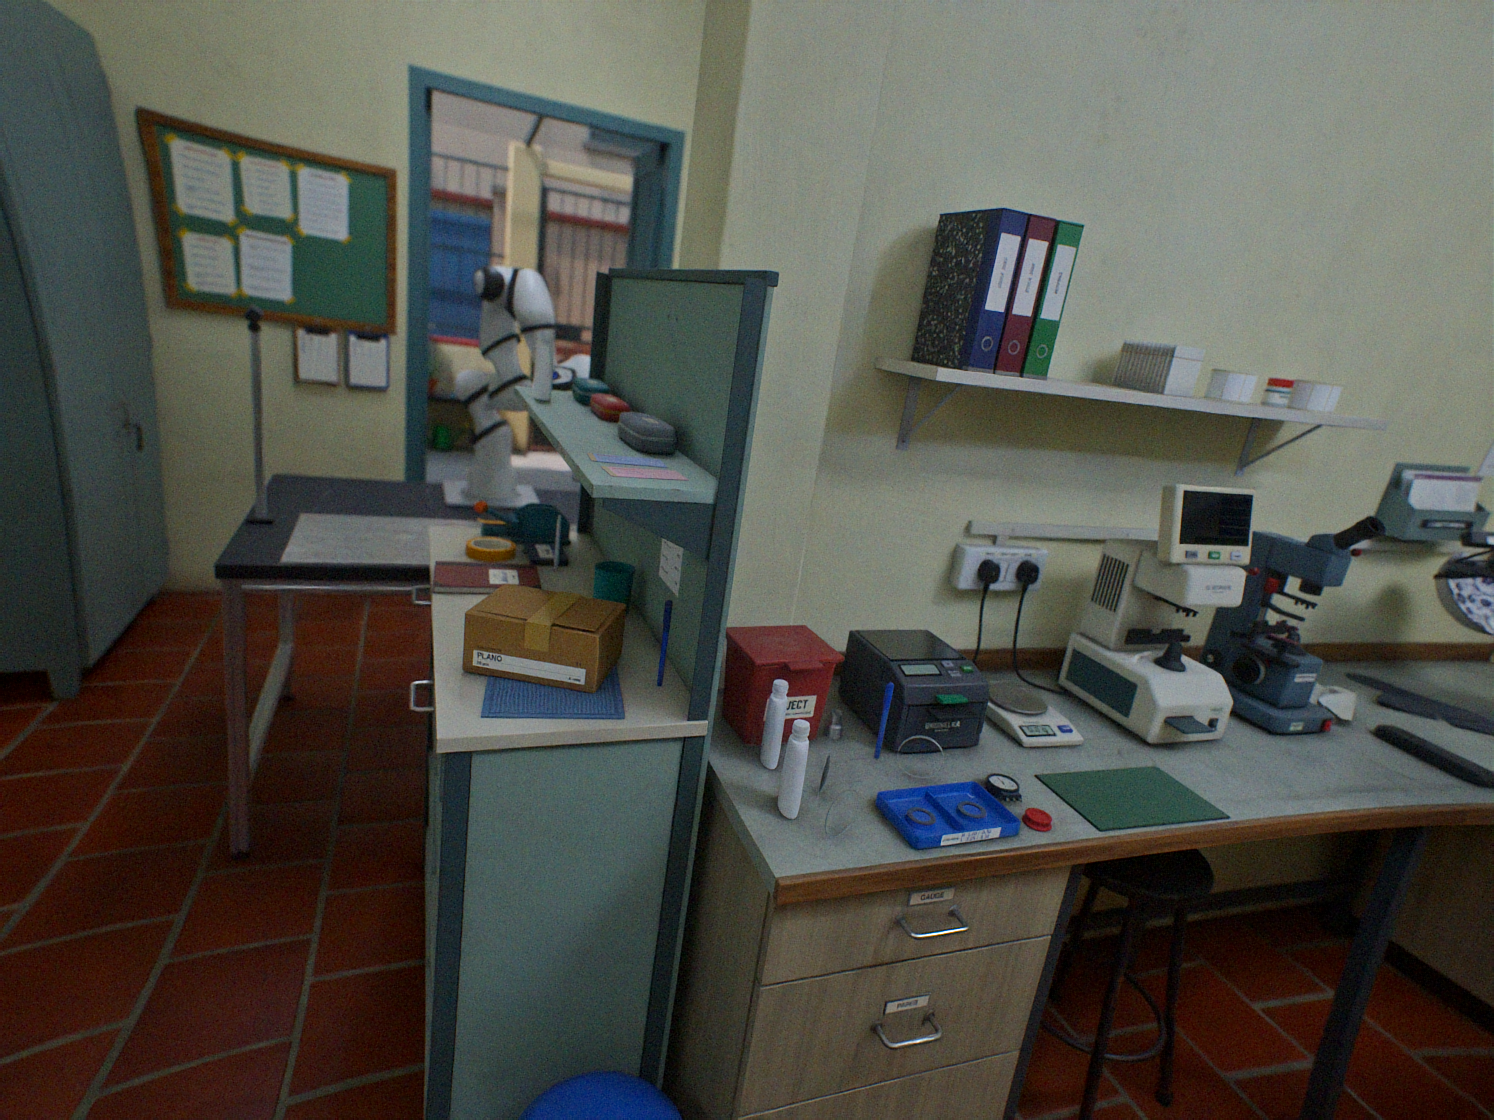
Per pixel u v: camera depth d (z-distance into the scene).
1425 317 1.911
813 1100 1.206
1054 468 1.689
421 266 3.486
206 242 3.207
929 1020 1.229
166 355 3.284
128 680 2.819
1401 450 2.033
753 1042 1.126
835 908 1.102
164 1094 1.544
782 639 1.360
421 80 3.291
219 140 3.134
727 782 1.219
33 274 2.342
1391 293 1.854
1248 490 1.550
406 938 1.904
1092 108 1.466
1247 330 1.750
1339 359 1.868
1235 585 1.533
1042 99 1.428
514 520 1.827
